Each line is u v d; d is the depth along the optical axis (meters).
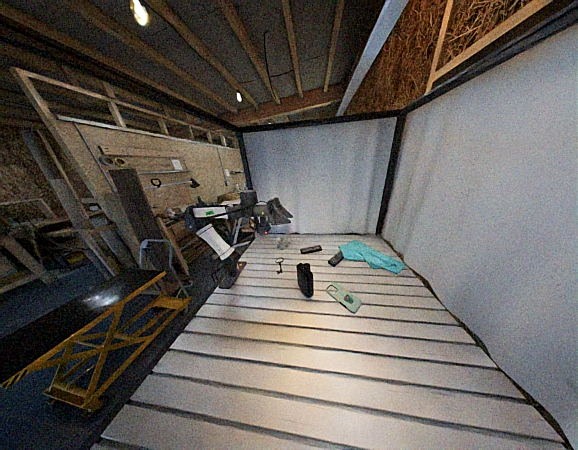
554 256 0.303
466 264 0.466
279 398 0.355
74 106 2.391
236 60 2.006
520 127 0.347
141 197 1.515
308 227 1.169
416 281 0.661
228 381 0.390
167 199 2.406
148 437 0.315
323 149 0.912
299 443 0.296
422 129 0.670
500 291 0.391
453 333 0.461
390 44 1.302
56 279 2.138
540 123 0.313
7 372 0.649
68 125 1.439
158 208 2.263
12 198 2.476
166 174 2.396
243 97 3.008
